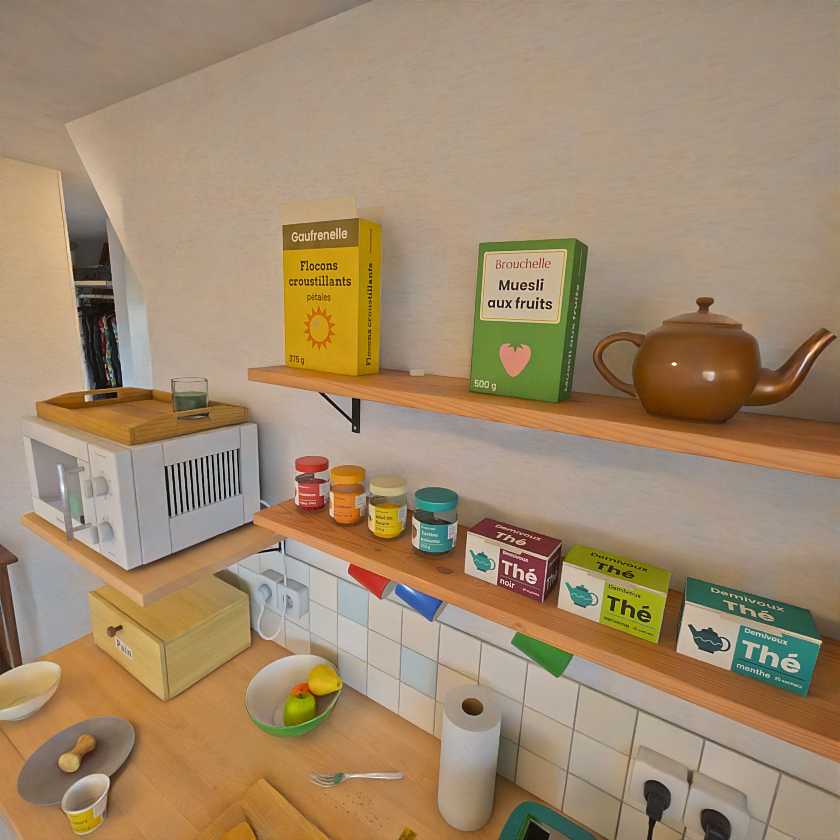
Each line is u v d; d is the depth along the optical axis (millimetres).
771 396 527
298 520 927
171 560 983
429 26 806
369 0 855
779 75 576
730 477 676
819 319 594
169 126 1232
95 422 952
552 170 737
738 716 522
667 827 806
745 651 557
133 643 1161
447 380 838
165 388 1457
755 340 526
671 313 682
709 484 692
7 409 2042
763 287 619
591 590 647
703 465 692
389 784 957
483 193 804
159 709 1110
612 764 842
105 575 937
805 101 568
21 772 928
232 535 1103
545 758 917
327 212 811
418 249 891
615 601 632
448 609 997
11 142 1722
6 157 1907
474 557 745
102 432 945
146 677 1153
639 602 615
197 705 1126
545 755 916
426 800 928
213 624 1207
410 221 890
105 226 3515
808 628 537
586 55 685
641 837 835
